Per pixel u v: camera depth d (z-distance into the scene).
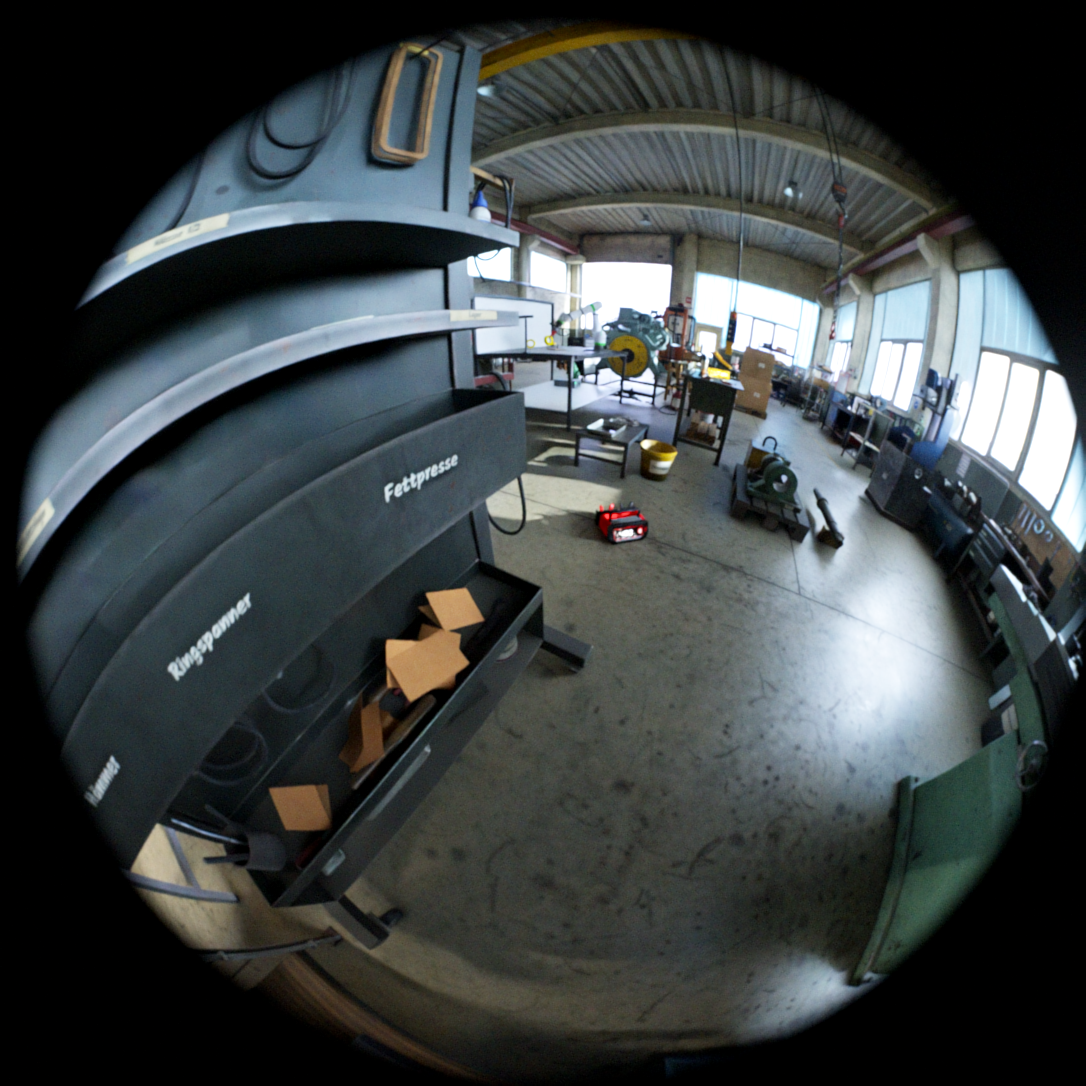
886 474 2.144
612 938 0.364
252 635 0.208
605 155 2.565
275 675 0.238
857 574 1.480
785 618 1.247
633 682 1.052
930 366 1.452
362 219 0.137
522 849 0.606
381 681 0.621
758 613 1.282
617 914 0.431
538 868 0.560
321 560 0.276
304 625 0.271
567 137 1.788
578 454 2.355
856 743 0.692
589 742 0.882
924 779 0.361
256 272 0.129
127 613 0.110
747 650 1.128
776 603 1.325
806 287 5.472
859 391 4.480
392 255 0.269
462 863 0.552
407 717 0.531
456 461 0.423
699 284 7.722
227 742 0.267
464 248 0.309
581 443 2.854
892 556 1.648
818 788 0.613
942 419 1.210
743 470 2.255
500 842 0.619
